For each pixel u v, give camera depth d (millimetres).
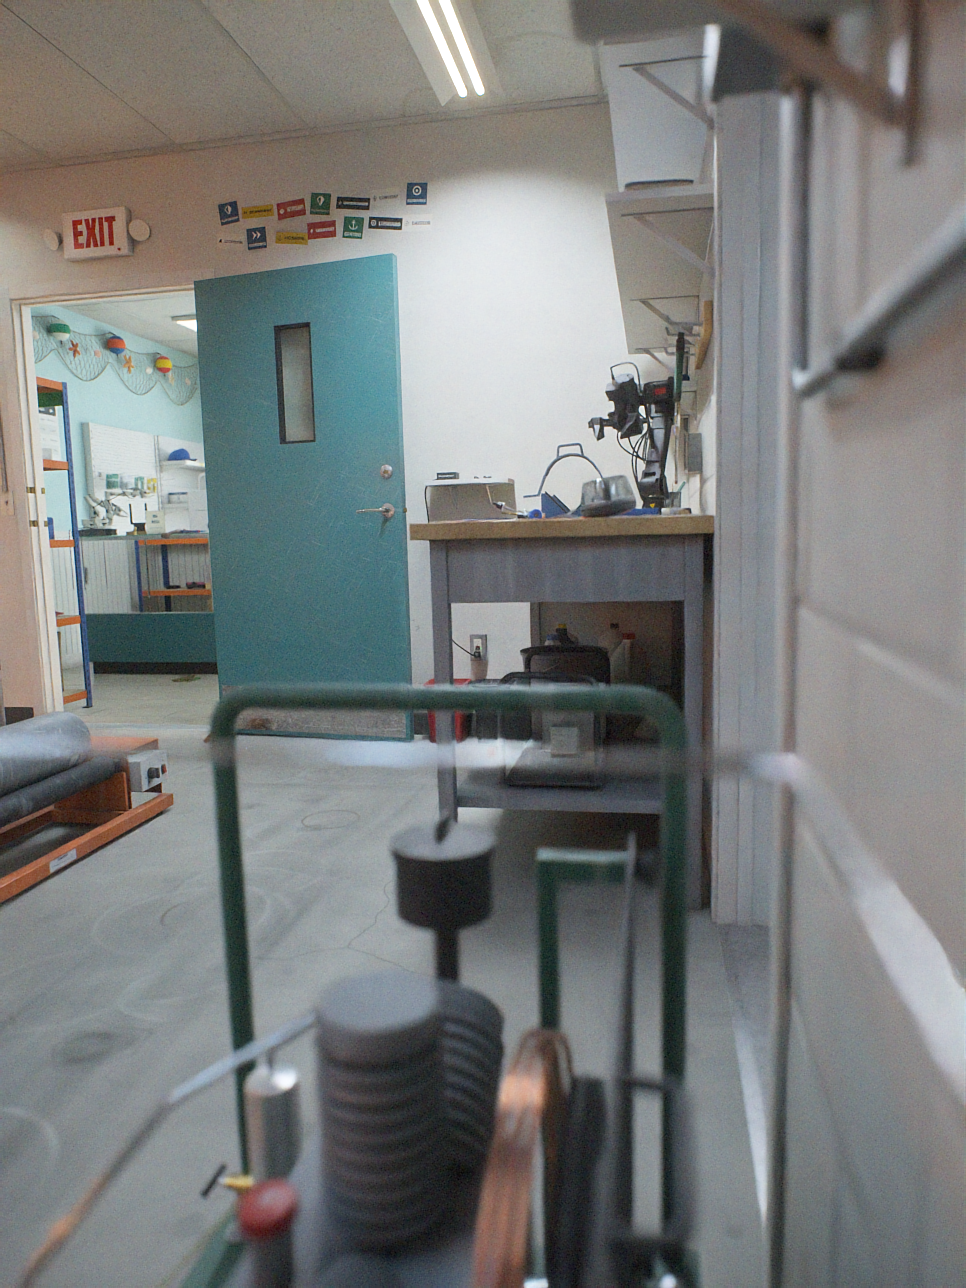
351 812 2865
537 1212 1149
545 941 872
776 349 1808
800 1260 848
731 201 1787
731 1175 1206
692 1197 408
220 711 952
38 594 4243
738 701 1913
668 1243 383
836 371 560
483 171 3611
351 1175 629
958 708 408
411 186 3670
